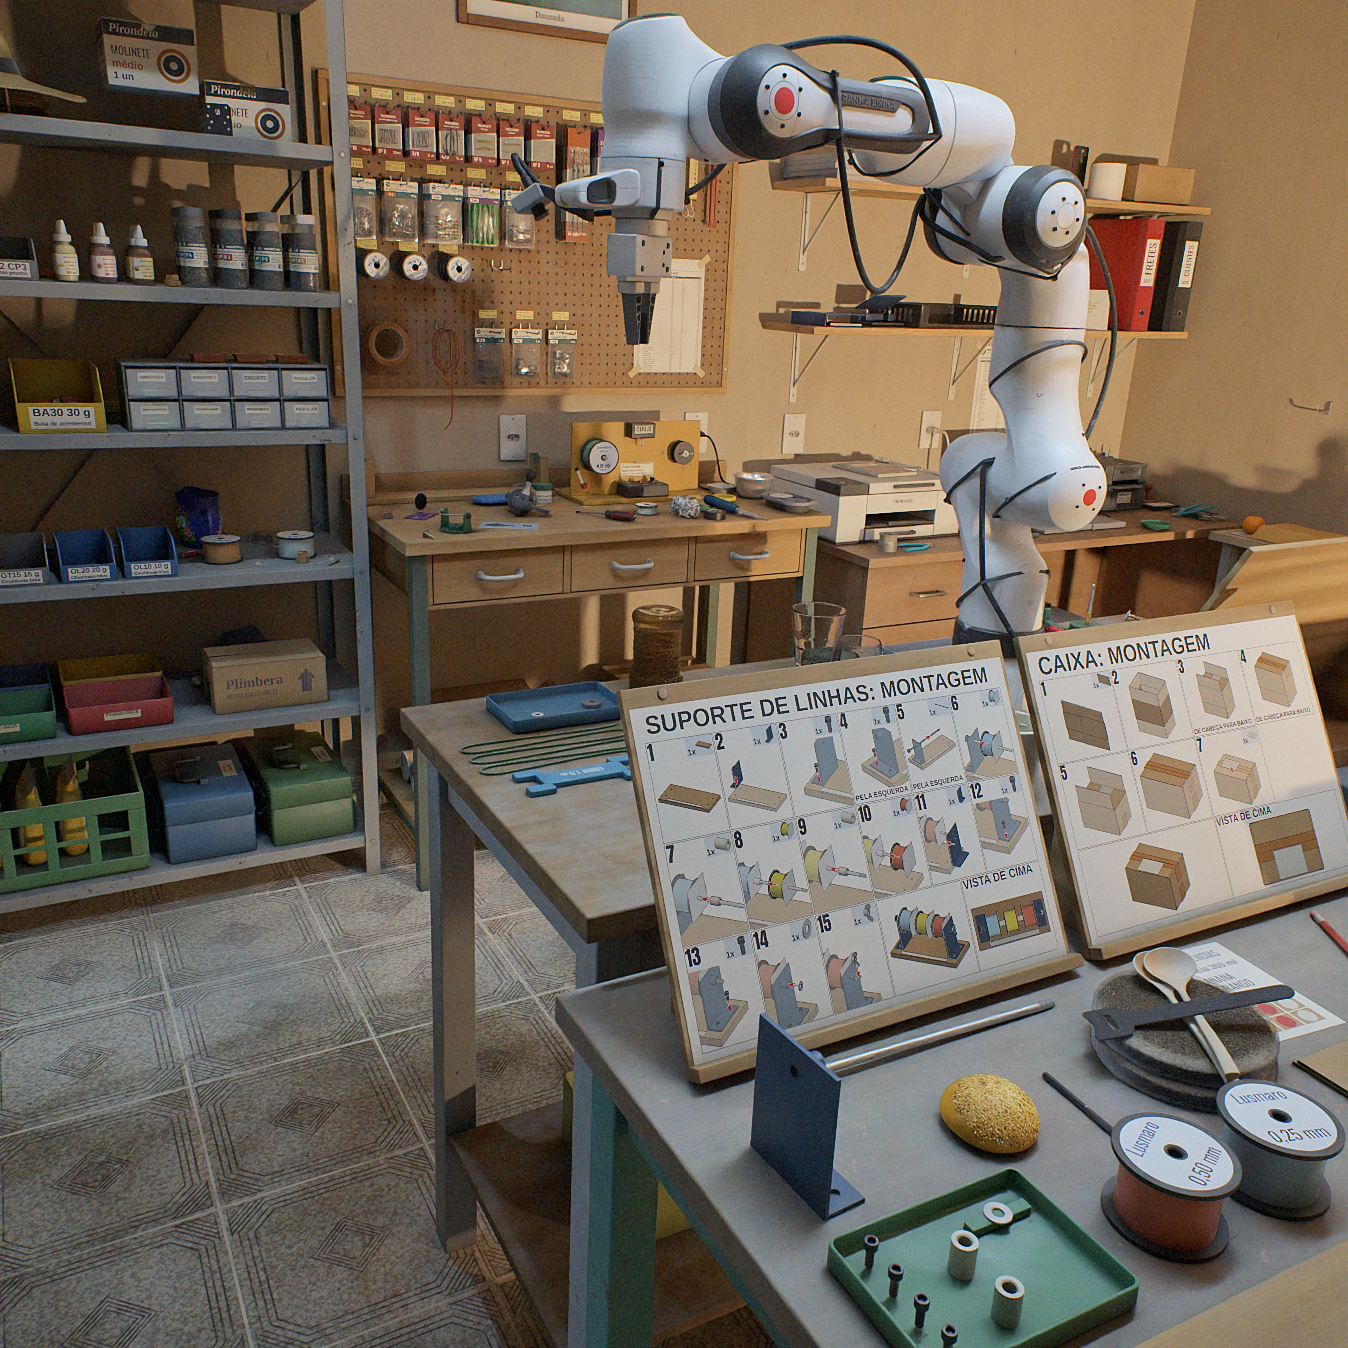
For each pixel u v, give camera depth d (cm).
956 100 133.6
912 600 328.7
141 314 273.9
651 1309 118.7
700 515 304.4
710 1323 175.8
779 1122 89.7
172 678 294.1
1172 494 415.5
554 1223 163.0
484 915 281.4
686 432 326.6
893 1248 84.0
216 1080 222.4
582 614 349.6
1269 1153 89.0
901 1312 78.9
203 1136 208.6
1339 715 176.7
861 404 374.2
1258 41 372.1
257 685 274.2
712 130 120.9
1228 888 130.9
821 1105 84.8
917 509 338.6
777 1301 80.7
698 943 102.3
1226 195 386.2
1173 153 401.2
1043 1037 108.7
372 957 262.8
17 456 270.7
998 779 119.9
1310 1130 90.0
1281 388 376.8
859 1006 108.1
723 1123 95.9
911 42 345.4
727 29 318.7
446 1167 180.7
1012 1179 89.8
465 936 170.2
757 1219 86.4
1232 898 130.9
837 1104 83.6
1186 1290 82.5
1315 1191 90.0
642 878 121.0
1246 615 140.3
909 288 369.9
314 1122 212.6
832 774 111.4
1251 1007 107.9
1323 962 123.4
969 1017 111.1
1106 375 162.4
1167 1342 76.2
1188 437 407.5
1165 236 389.4
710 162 128.8
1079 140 383.7
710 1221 88.3
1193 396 404.2
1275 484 382.0
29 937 265.8
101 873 268.8
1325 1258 83.5
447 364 307.3
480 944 269.4
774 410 359.9
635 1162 111.9
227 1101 217.1
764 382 355.5
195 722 267.3
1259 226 377.6
